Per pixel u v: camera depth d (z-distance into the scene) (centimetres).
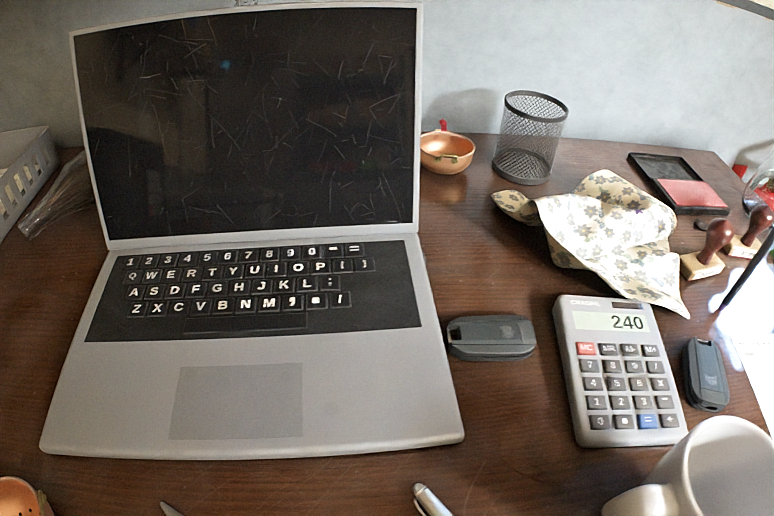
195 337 35.1
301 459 30.2
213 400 31.2
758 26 54.7
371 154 41.8
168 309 37.0
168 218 41.4
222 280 39.9
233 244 43.4
